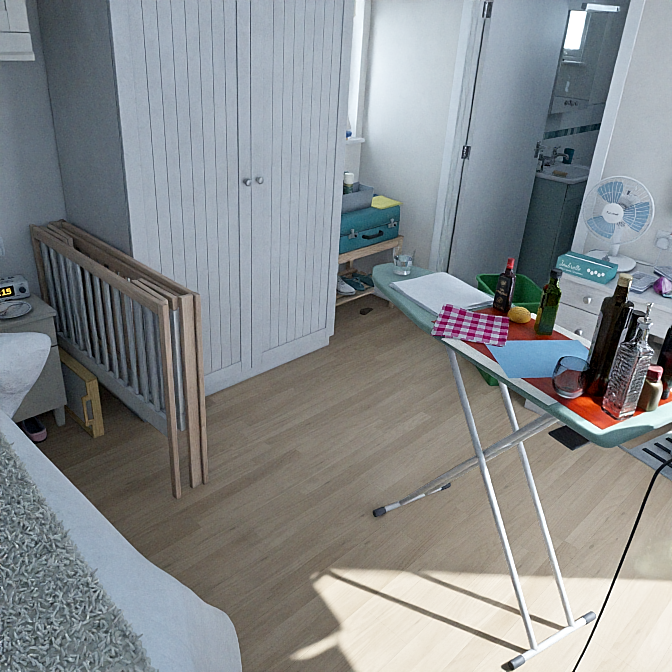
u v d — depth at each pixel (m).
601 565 2.304
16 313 2.547
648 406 1.561
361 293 3.992
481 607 2.110
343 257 3.661
